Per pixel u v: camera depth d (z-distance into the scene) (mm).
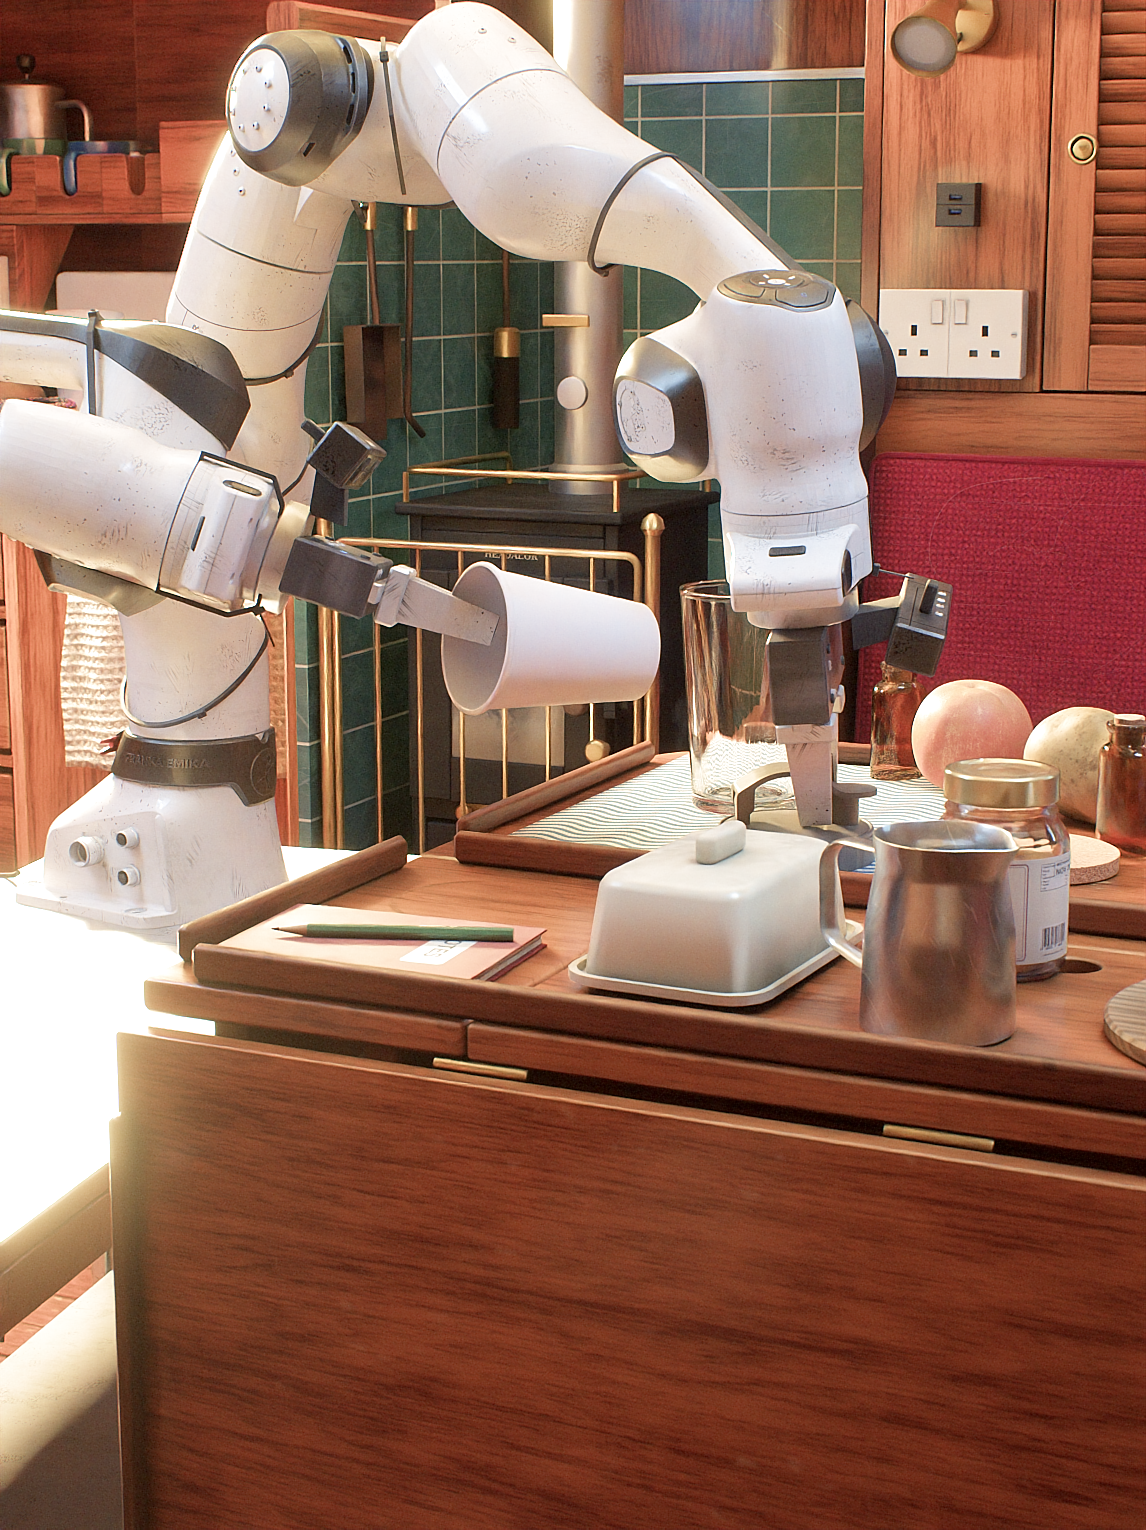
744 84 2704
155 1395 1339
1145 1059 1173
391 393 2490
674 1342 1197
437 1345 1256
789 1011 1261
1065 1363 1114
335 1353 1284
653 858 1323
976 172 2528
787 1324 1170
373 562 1481
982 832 1237
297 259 1865
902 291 2553
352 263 2444
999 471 2514
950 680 2542
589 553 2292
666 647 2482
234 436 1623
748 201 2725
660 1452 1212
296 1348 1294
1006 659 2512
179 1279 1318
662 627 2469
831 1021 1244
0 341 1613
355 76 1714
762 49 2703
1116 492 2464
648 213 1661
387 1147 1248
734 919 1257
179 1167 1305
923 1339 1142
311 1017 1281
